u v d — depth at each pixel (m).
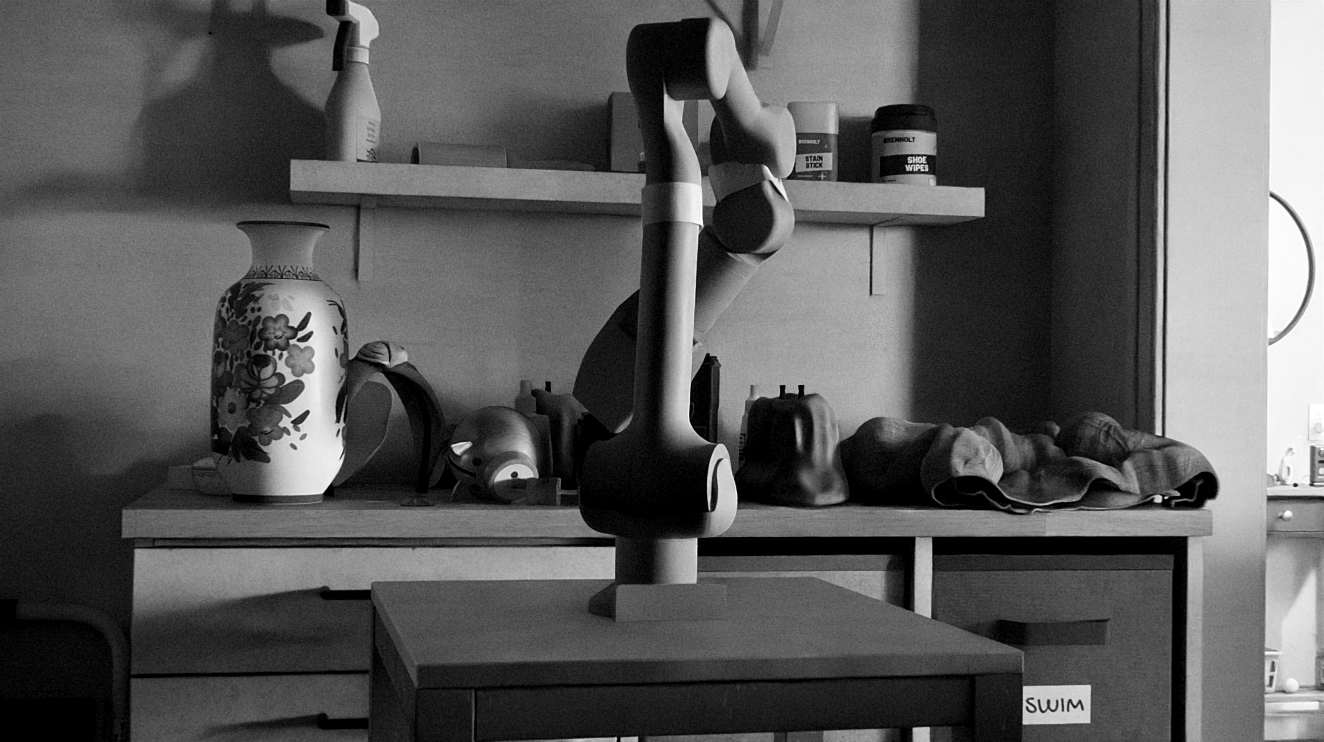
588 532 1.642
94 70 1.985
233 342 1.622
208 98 2.010
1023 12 2.216
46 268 1.971
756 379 2.137
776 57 2.149
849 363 2.161
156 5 2.000
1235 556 1.925
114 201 1.987
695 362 1.625
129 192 1.990
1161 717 1.774
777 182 1.586
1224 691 1.919
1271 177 5.224
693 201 1.349
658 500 1.306
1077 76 2.154
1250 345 1.933
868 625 1.275
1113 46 2.056
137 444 1.988
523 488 1.701
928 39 2.189
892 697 1.142
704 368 1.701
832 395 2.156
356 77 1.962
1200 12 1.927
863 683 1.137
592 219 2.099
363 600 1.612
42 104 1.973
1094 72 2.106
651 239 1.346
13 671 1.956
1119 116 2.037
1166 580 1.778
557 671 1.087
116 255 1.986
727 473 1.314
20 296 1.964
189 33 2.007
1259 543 1.931
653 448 1.313
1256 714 1.927
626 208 2.024
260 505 1.624
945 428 1.758
